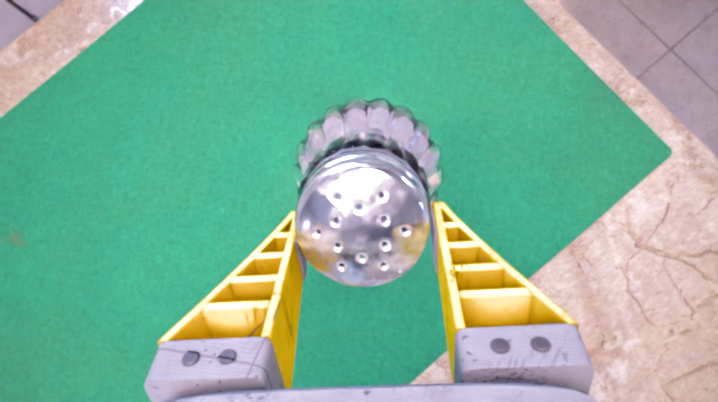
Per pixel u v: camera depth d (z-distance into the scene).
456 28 0.473
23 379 0.450
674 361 0.425
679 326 0.429
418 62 0.470
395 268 0.168
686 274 0.434
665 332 0.429
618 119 0.453
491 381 0.126
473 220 0.447
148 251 0.460
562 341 0.127
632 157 0.447
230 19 0.487
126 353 0.448
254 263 0.170
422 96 0.466
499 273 0.154
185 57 0.484
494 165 0.453
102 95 0.483
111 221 0.466
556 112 0.457
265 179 0.463
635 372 0.425
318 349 0.439
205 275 0.454
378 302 0.442
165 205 0.465
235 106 0.474
